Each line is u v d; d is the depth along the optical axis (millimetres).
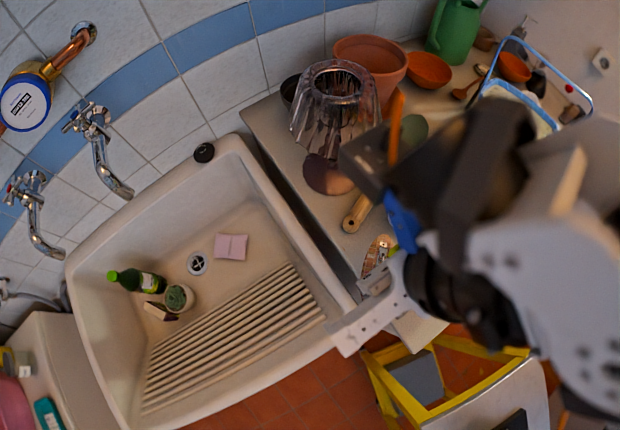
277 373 367
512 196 72
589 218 608
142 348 554
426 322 343
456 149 73
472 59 545
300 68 490
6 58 116
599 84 352
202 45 324
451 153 74
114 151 373
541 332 69
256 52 396
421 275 139
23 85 134
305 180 433
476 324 85
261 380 363
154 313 576
